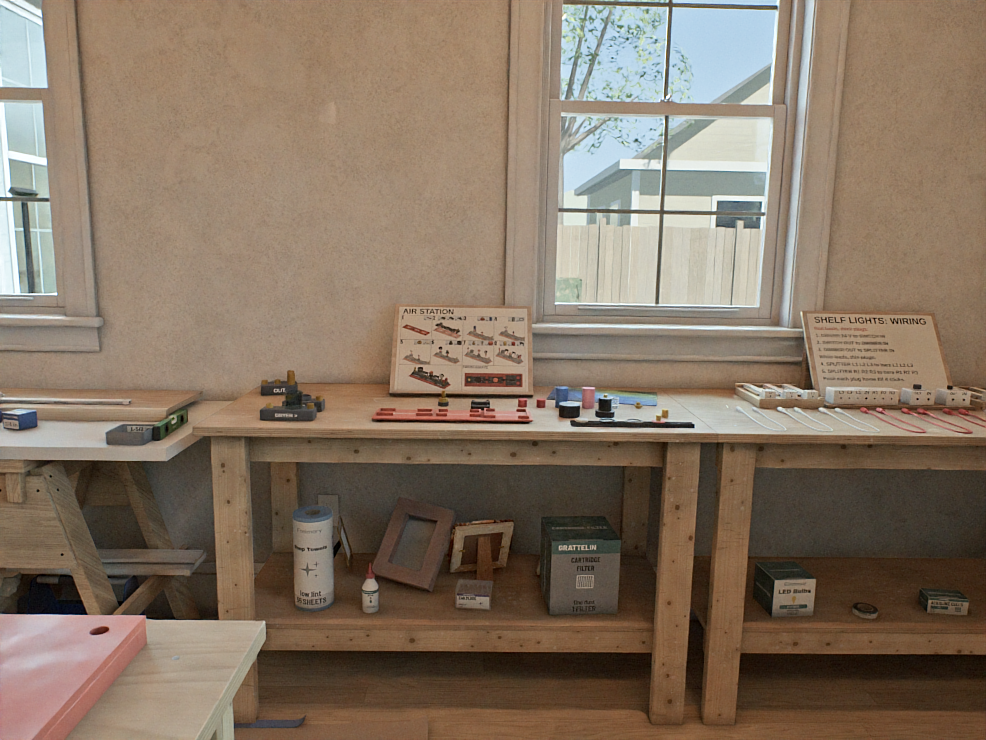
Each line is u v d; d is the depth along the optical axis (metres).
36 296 2.563
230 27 2.355
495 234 2.478
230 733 0.878
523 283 2.494
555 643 2.091
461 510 2.634
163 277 2.479
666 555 2.014
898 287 2.535
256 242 2.467
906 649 2.116
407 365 2.355
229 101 2.392
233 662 0.819
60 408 2.197
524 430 1.910
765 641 2.103
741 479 1.983
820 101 2.417
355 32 2.365
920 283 2.534
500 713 2.138
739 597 2.039
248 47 2.366
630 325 2.541
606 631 2.089
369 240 2.473
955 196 2.489
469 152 2.433
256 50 2.368
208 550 2.640
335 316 2.512
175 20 2.349
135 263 2.470
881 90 2.427
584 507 2.642
